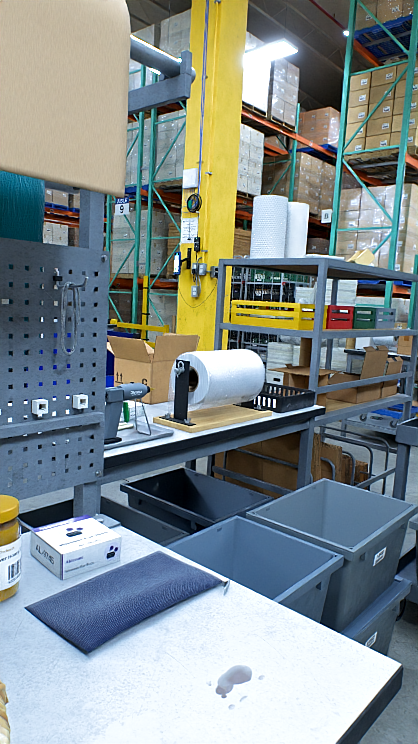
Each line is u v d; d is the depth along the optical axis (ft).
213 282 16.900
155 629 2.195
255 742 1.661
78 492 3.182
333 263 7.767
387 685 1.954
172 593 2.382
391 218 26.063
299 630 2.242
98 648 2.059
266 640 2.164
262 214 8.526
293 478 8.658
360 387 9.560
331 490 7.153
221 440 5.889
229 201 16.958
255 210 8.626
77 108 1.900
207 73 16.073
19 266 2.608
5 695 1.327
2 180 2.694
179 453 5.406
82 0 1.860
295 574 5.322
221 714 1.765
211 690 1.871
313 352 7.799
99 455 3.134
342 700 1.858
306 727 1.731
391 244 26.013
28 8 1.720
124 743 1.630
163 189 37.672
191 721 1.729
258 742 1.661
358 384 8.950
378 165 27.469
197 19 16.187
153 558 2.776
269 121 40.346
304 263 7.813
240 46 16.393
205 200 16.315
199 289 16.847
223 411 6.402
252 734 1.691
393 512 6.615
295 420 6.796
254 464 9.156
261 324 8.576
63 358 2.863
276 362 22.169
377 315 10.168
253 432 6.324
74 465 3.009
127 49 2.020
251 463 9.197
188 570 2.630
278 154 48.999
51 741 1.623
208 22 15.918
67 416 2.914
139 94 2.654
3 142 1.720
